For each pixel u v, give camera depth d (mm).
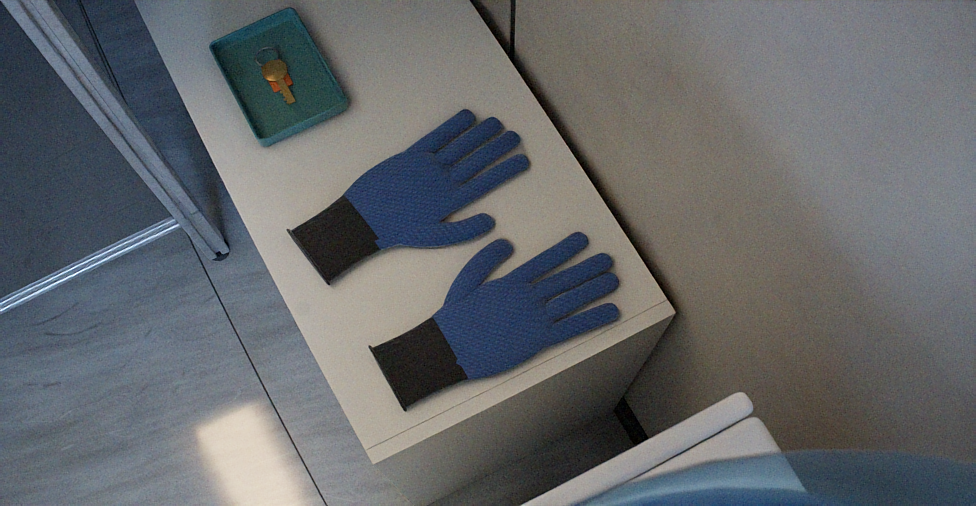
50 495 1556
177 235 1695
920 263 579
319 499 1556
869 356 702
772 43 613
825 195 649
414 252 1050
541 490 1560
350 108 1102
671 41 748
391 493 1559
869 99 545
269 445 1583
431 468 1197
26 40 1560
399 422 995
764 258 793
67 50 1016
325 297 1036
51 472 1568
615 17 823
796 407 886
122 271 1675
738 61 667
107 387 1613
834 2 528
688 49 729
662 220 974
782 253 757
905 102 514
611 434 1586
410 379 992
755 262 814
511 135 1076
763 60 635
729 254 858
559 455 1577
